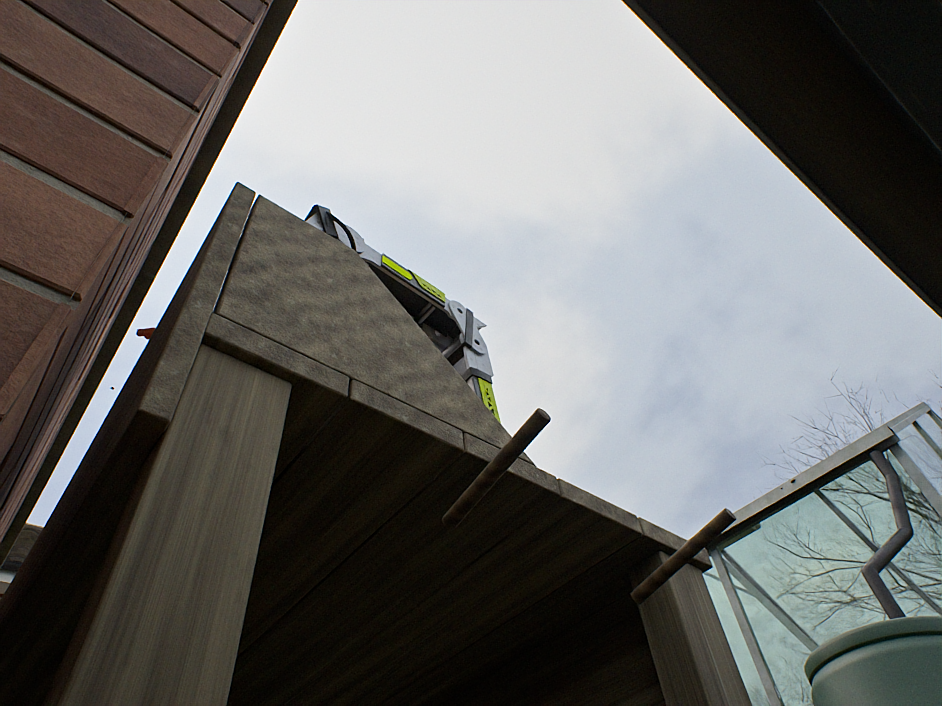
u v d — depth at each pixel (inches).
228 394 15.55
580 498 22.22
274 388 16.64
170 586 11.84
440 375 21.48
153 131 15.81
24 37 14.97
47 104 14.03
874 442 70.39
